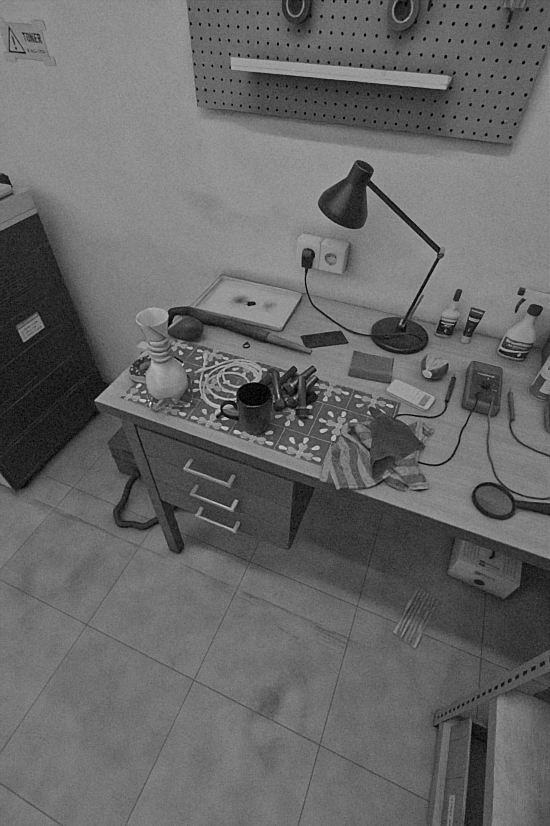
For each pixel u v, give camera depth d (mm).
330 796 1233
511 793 868
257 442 984
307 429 1013
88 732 1327
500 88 882
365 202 1044
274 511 1159
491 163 997
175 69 1124
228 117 1154
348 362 1189
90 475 1988
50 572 1671
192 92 1147
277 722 1352
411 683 1431
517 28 816
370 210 1174
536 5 787
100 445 2111
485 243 1118
